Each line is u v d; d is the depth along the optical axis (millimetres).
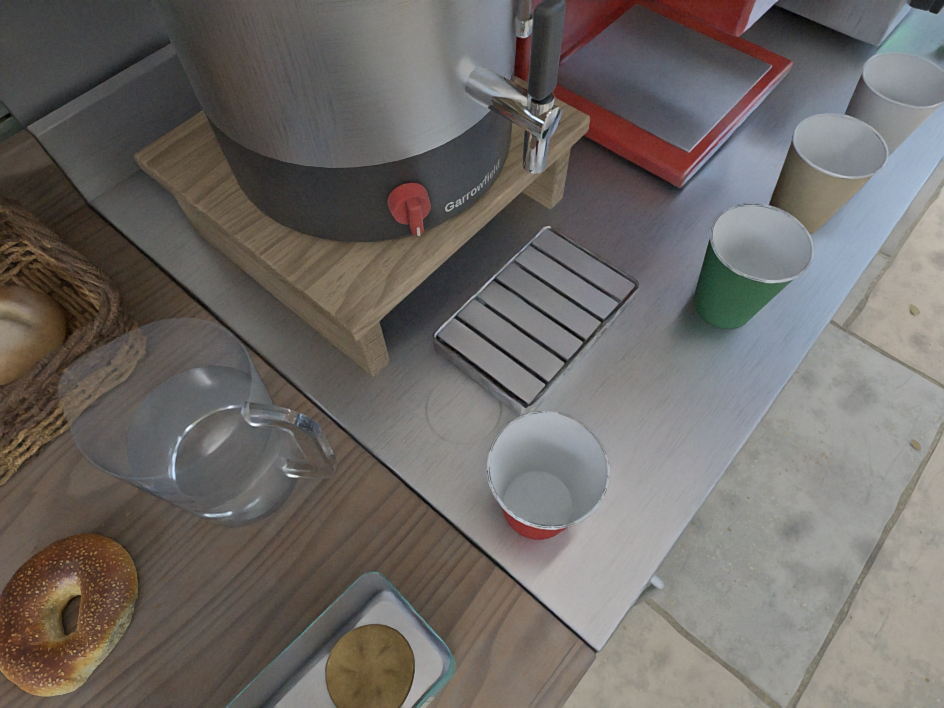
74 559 449
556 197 636
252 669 440
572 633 450
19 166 582
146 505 499
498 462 447
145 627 455
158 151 546
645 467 509
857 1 722
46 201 620
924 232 1774
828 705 1210
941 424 1495
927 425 1489
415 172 434
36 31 556
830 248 617
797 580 1321
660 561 473
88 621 434
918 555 1343
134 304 593
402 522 490
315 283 475
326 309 464
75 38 584
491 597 462
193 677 438
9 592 440
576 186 661
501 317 577
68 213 645
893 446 1464
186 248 626
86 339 474
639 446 518
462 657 443
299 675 435
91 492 504
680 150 646
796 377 1556
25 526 492
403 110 387
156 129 666
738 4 479
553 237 597
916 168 668
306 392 546
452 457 515
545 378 524
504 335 545
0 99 566
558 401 539
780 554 1348
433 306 588
